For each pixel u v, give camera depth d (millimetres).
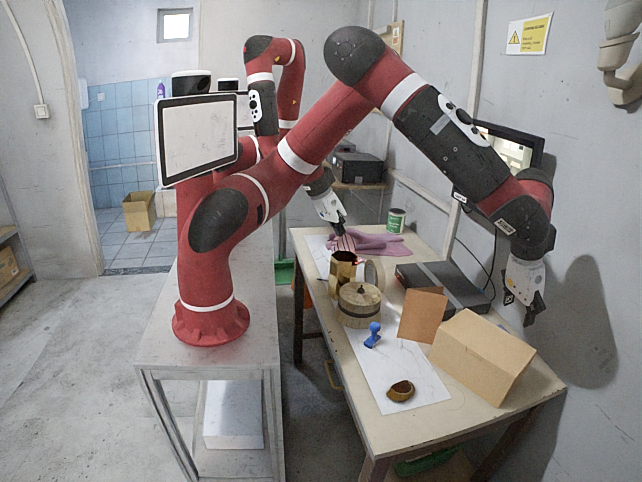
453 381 727
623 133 526
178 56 3126
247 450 1125
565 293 717
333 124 701
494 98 908
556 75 658
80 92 2827
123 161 3494
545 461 730
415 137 491
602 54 464
